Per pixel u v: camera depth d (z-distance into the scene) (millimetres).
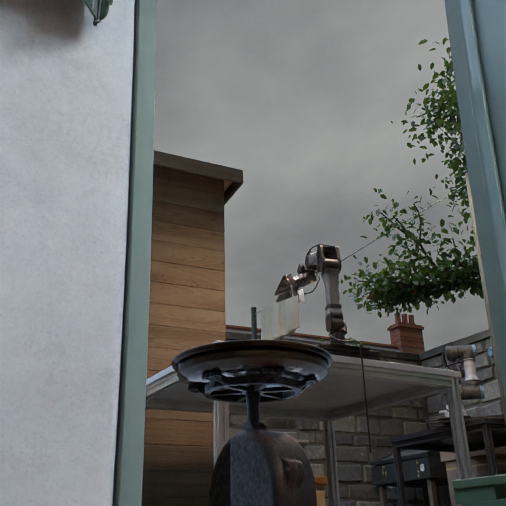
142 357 928
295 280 3353
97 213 976
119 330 933
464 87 1699
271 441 1030
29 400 854
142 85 1078
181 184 4146
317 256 3137
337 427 6178
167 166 4015
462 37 1717
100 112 1034
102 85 1051
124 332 943
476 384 4358
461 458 2971
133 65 1110
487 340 6107
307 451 5974
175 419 3638
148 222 1001
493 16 1654
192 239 4051
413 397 3274
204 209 4155
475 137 1639
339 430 6179
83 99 1029
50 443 848
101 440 875
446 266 6320
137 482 872
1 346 862
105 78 1057
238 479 1055
